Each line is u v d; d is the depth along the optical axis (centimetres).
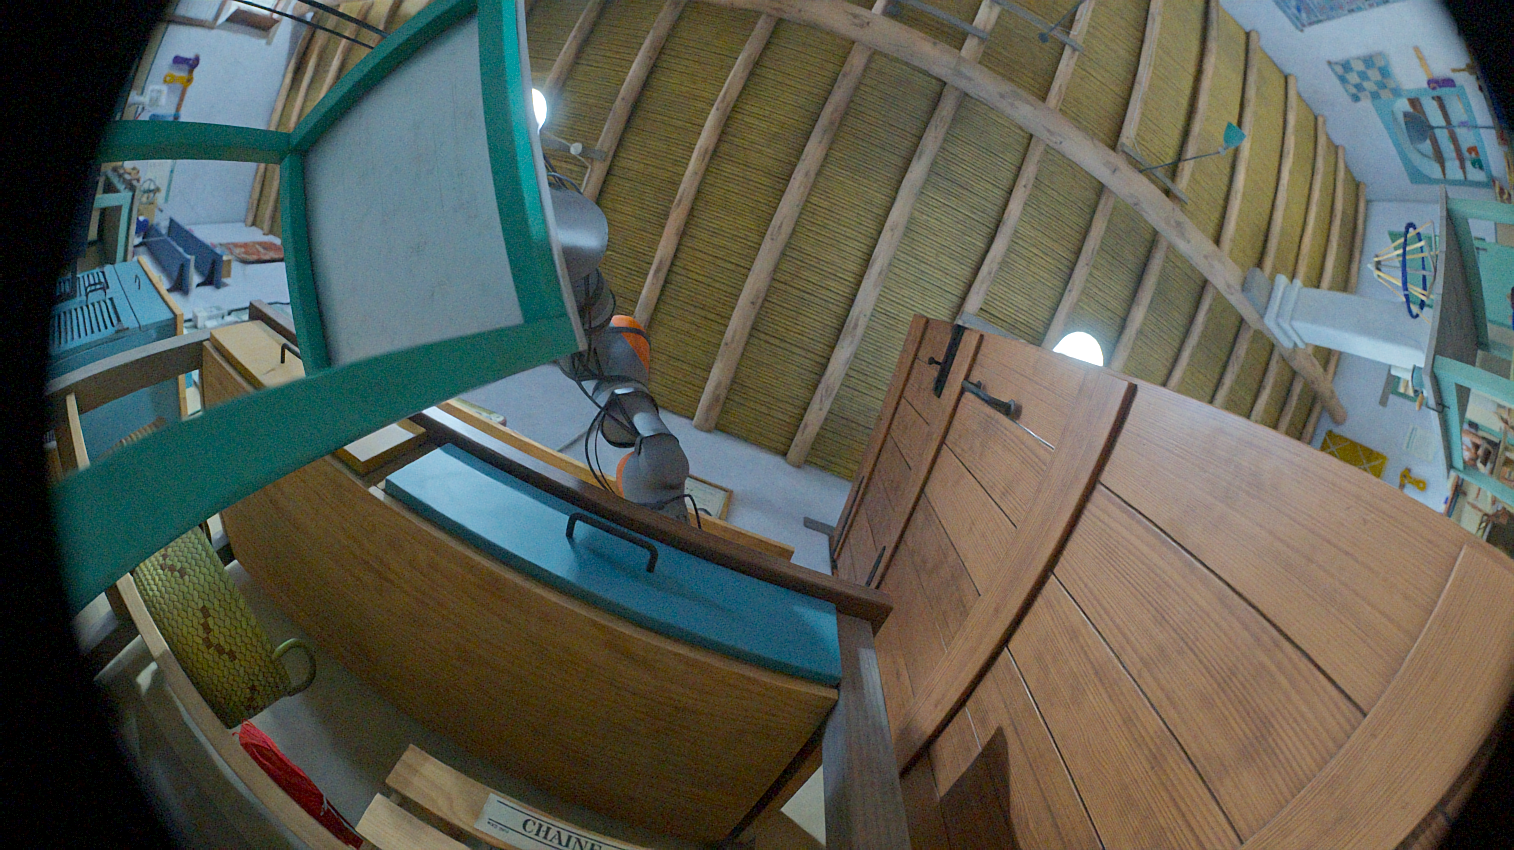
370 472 42.9
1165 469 43.1
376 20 173.8
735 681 46.0
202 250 102.7
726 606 52.3
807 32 212.7
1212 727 24.6
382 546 42.0
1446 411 49.4
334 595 45.4
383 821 17.9
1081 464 57.8
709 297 259.2
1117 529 48.5
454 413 127.1
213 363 33.9
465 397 179.2
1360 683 12.3
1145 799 26.9
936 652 82.6
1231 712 23.4
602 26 205.4
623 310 259.8
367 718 49.3
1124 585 44.0
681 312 261.0
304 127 24.9
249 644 22.0
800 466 278.3
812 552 191.6
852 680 50.0
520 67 29.2
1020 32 208.1
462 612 44.3
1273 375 259.4
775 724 48.3
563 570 45.4
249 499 41.1
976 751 57.2
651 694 46.9
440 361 20.0
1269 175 221.5
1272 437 28.9
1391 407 189.7
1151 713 32.3
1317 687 16.2
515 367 27.2
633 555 53.6
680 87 221.9
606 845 27.9
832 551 190.2
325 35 157.5
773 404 277.2
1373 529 15.9
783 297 259.3
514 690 48.1
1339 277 240.3
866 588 64.8
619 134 222.5
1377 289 210.0
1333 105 160.8
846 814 32.6
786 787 52.8
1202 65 195.5
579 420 212.9
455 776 26.8
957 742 62.9
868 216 246.5
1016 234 248.0
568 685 47.1
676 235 240.0
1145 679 35.3
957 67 190.8
